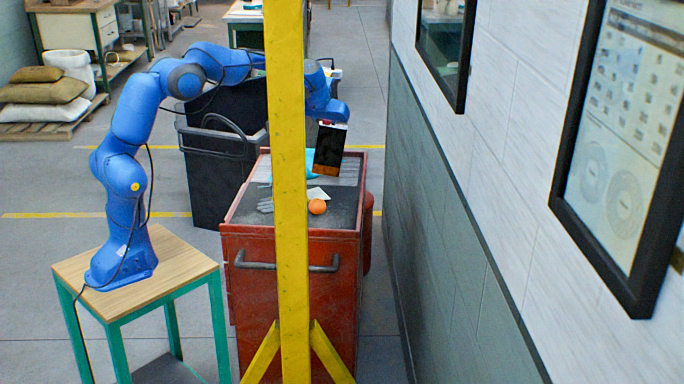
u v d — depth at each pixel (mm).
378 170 4328
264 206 2009
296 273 1492
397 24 2829
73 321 1918
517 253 1066
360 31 8885
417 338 2248
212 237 3458
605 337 733
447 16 1611
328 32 8805
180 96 1612
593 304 765
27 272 3128
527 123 1010
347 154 2418
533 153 982
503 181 1148
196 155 3311
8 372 2473
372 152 4636
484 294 1290
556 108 883
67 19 5463
